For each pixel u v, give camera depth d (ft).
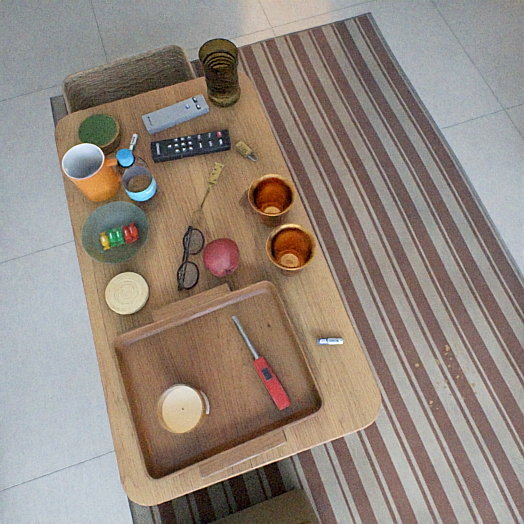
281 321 2.479
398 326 3.811
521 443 3.454
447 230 4.128
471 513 3.290
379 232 4.138
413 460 3.429
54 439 3.572
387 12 5.186
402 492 3.351
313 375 2.288
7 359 3.816
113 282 2.548
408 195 4.272
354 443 3.483
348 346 2.434
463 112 4.641
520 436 3.473
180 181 2.843
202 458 2.196
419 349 3.736
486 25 5.074
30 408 3.664
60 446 3.552
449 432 3.495
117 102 3.088
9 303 4.000
